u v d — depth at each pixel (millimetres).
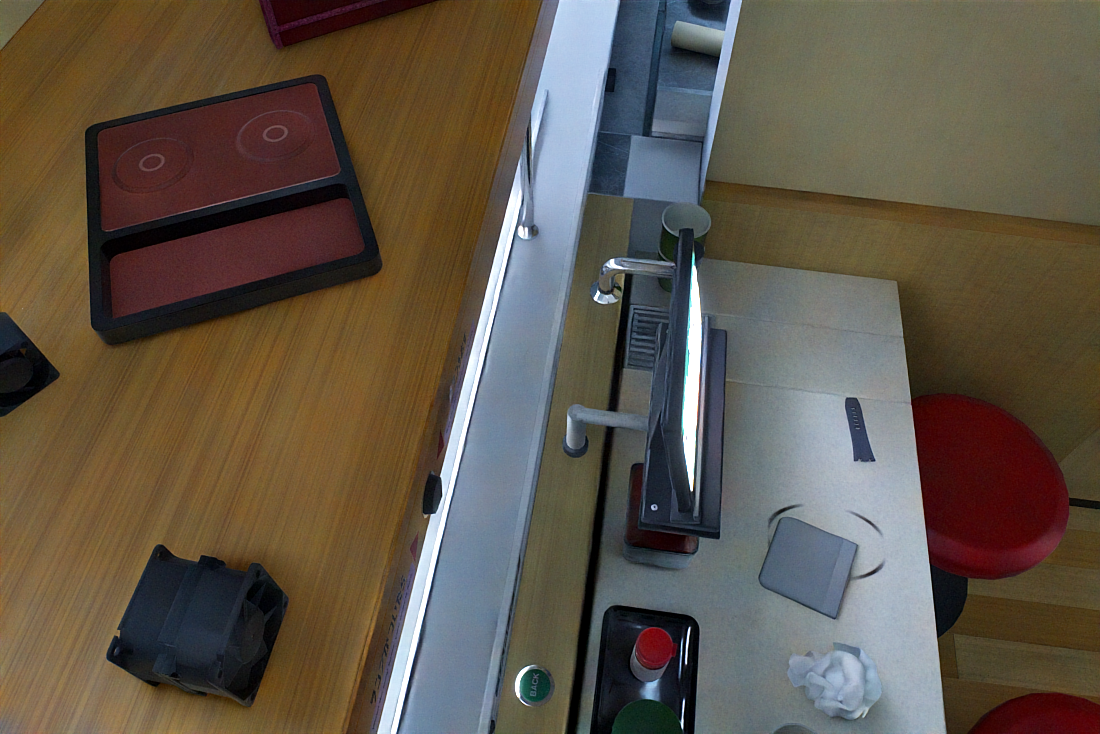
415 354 548
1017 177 1151
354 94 703
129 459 502
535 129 1054
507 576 705
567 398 1084
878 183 1200
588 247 1236
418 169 650
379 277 586
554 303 903
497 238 696
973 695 1643
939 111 1083
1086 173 1127
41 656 433
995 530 1359
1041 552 1348
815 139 1152
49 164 652
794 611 1020
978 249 1253
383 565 465
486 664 684
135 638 385
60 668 430
